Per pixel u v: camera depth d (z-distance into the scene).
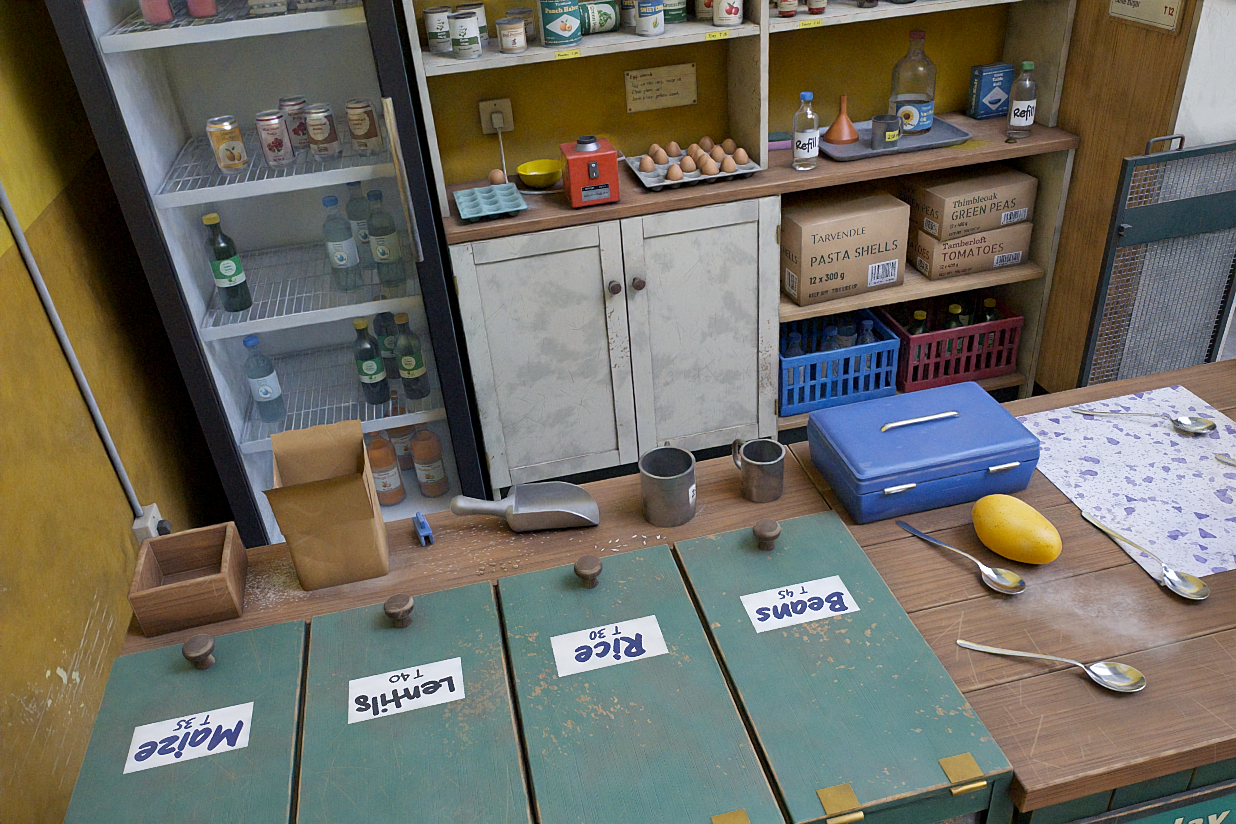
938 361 3.006
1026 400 1.422
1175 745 0.902
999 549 1.119
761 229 2.482
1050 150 2.558
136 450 2.147
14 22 1.909
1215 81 2.196
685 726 0.946
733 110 2.649
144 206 1.916
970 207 2.678
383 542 1.187
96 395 1.976
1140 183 2.257
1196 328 2.531
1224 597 1.057
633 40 2.299
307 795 0.912
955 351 2.895
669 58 2.592
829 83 2.725
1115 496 1.215
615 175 2.347
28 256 1.744
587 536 1.231
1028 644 1.021
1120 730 0.921
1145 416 1.360
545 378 2.573
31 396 1.684
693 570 1.139
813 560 1.138
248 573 1.220
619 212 2.381
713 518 1.242
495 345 2.491
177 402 2.509
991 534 1.117
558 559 1.197
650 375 2.634
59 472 1.739
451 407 2.299
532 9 2.372
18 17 1.934
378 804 0.897
